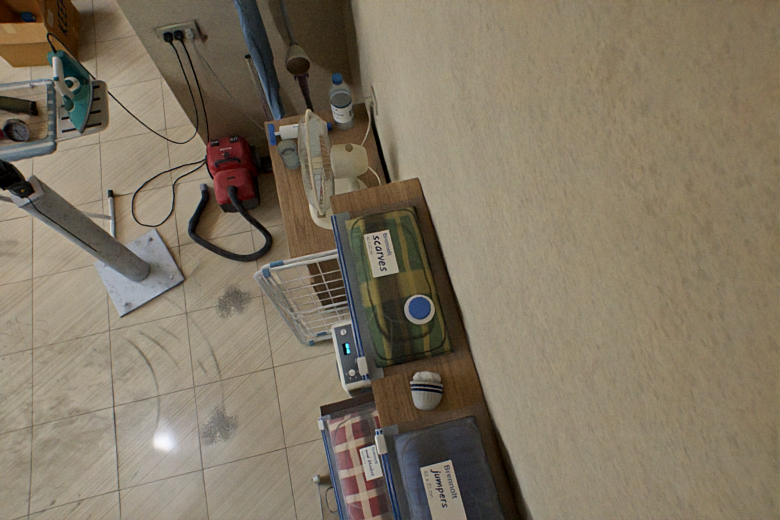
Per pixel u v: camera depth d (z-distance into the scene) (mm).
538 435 760
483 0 573
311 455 2475
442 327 1119
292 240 1883
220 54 2396
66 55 2007
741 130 259
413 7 921
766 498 306
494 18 553
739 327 293
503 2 519
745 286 281
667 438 400
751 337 286
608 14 348
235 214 2922
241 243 2860
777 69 233
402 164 1540
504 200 658
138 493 2419
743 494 325
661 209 341
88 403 2562
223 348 2656
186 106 2650
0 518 2391
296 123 2059
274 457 2473
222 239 2869
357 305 1162
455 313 1163
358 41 1977
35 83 2133
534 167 536
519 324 720
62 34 3178
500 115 603
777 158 242
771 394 281
